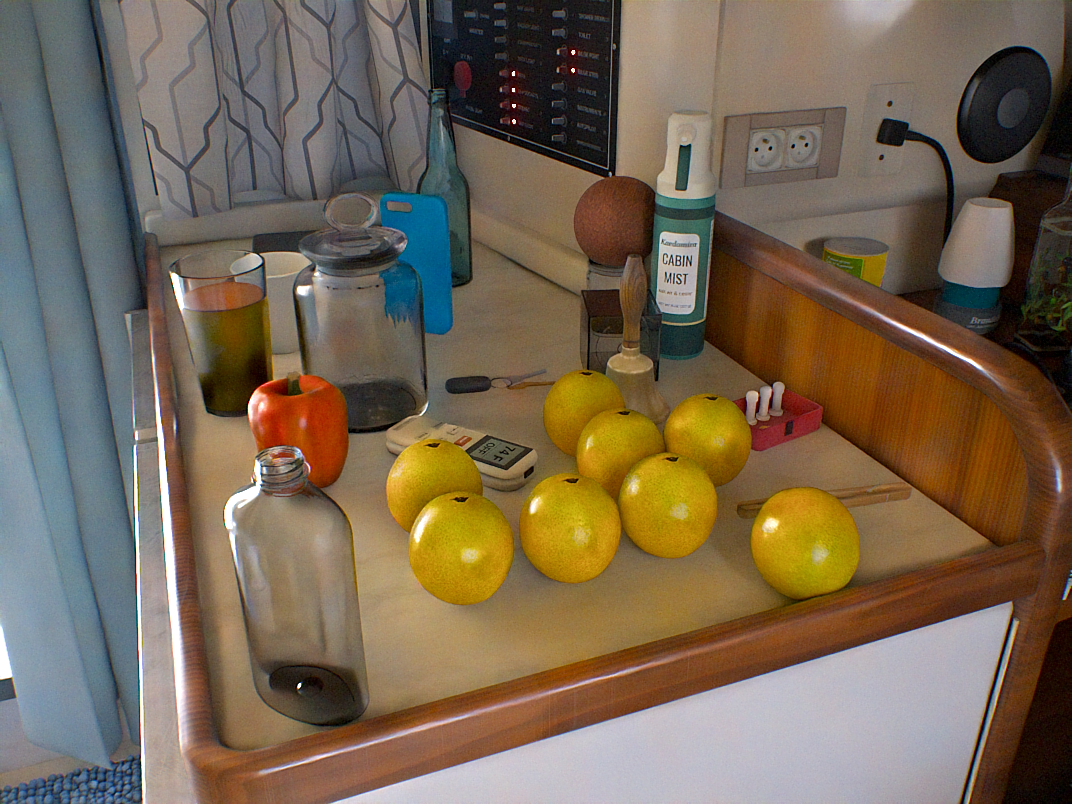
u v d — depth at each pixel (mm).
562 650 640
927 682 724
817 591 654
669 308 1039
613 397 835
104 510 1419
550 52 1201
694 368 1045
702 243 1008
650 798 662
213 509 797
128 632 1514
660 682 606
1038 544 703
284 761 526
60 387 1338
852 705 702
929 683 725
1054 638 1530
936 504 798
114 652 1529
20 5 1141
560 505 666
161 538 816
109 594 1477
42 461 1359
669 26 1049
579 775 625
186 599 651
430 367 1051
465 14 1345
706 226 1003
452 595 653
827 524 648
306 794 538
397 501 719
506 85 1316
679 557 716
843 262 1161
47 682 1535
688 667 609
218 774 521
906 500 804
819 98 1139
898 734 739
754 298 1014
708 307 1107
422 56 1512
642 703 608
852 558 653
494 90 1349
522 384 1006
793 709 678
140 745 1618
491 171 1424
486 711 563
